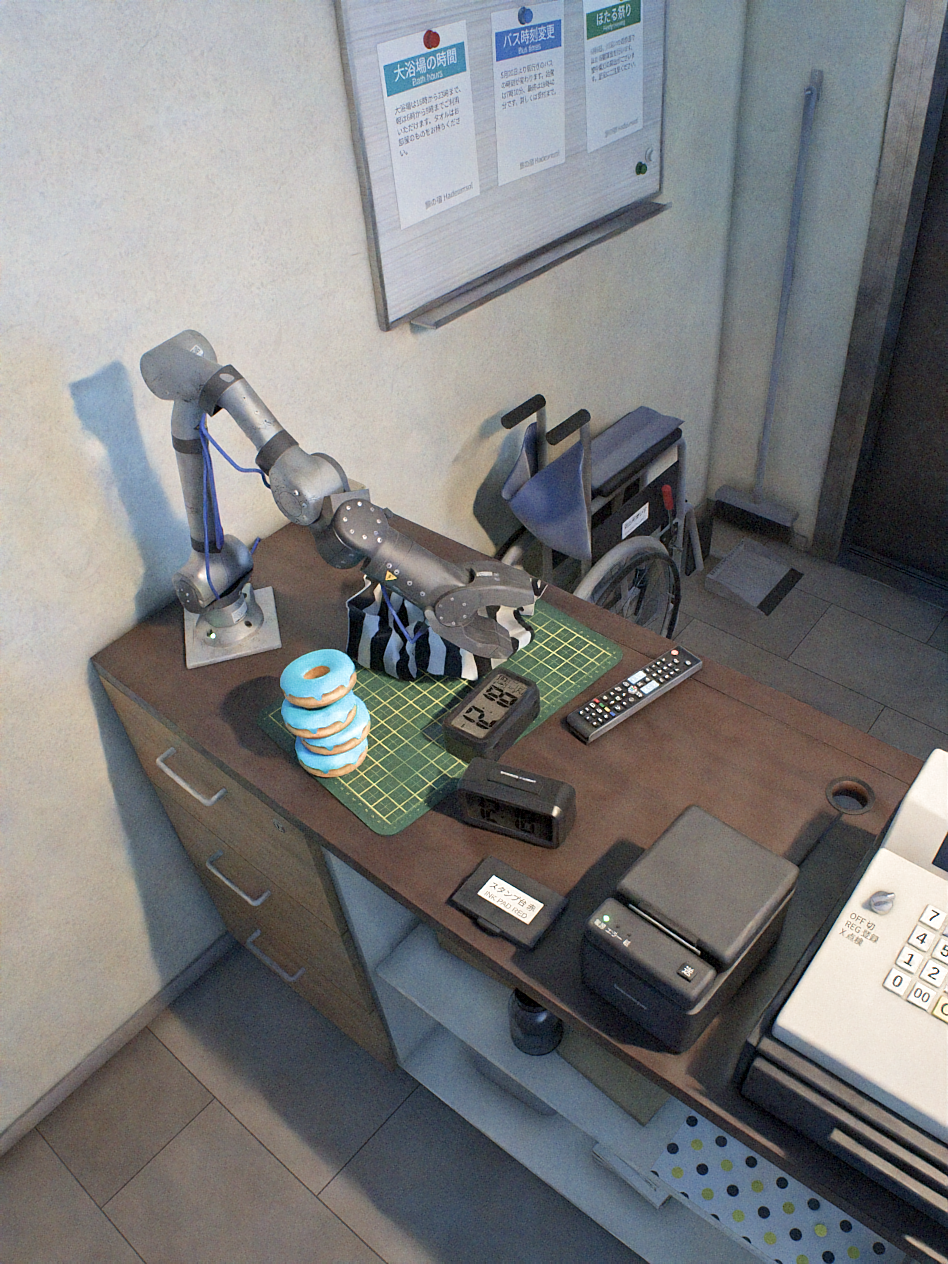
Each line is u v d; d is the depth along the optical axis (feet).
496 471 6.856
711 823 3.150
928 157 6.737
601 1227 5.208
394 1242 5.225
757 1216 3.842
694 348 8.416
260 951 5.671
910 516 8.900
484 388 6.329
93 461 4.277
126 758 5.233
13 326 3.690
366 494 3.643
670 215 7.165
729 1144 4.081
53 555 4.321
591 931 2.938
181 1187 5.512
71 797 5.024
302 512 3.555
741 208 7.793
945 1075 2.447
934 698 7.973
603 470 6.652
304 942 5.140
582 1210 5.067
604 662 4.358
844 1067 2.544
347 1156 5.613
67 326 3.878
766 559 9.475
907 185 6.734
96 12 3.359
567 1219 5.256
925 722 7.787
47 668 4.560
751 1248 3.753
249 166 4.207
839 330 7.881
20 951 5.168
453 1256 5.149
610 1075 4.314
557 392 7.022
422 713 4.211
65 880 5.233
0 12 3.104
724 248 8.064
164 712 4.345
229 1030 6.275
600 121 5.946
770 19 6.665
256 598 4.851
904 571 9.201
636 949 2.858
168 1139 5.737
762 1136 2.801
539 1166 5.232
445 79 4.804
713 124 7.074
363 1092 5.911
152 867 5.773
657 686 4.133
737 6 6.623
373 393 5.537
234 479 5.003
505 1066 4.445
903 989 2.594
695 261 7.769
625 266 6.992
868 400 8.052
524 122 5.413
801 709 4.074
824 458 8.762
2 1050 5.360
